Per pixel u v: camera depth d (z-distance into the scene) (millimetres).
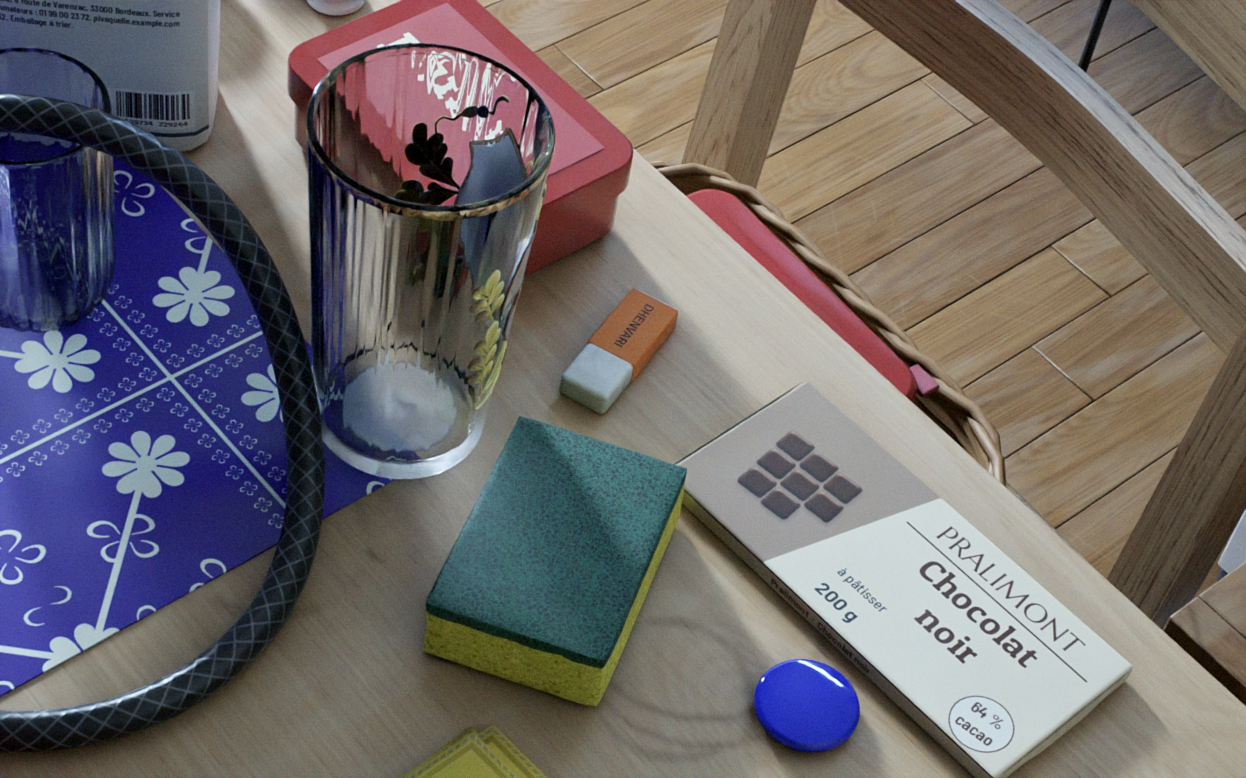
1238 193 2227
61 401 939
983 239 2143
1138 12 2386
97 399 942
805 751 872
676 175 1346
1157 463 1993
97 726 832
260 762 846
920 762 881
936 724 882
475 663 876
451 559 875
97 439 929
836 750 880
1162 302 2119
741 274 1034
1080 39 2346
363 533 917
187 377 955
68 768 834
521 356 987
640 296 1001
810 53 2281
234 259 907
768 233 1269
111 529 902
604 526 893
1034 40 1219
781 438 962
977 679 896
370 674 876
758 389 991
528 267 1006
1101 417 2019
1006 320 2081
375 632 888
